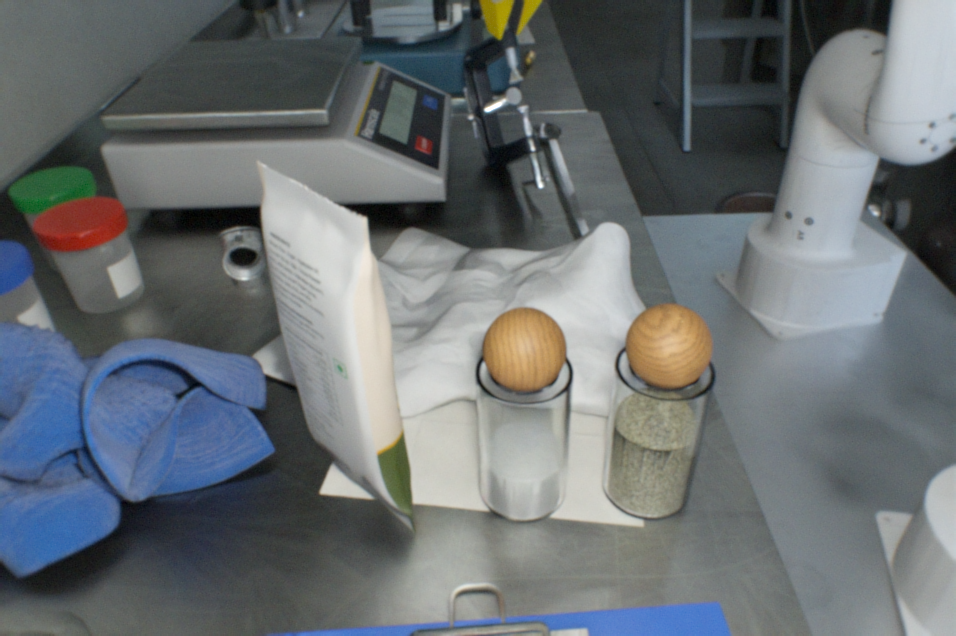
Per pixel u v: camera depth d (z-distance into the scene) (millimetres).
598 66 3936
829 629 475
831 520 546
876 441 611
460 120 856
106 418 370
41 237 505
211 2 1220
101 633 333
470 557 361
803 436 618
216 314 540
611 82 3710
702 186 2699
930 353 704
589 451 417
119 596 348
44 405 370
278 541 372
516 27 647
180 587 351
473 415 444
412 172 631
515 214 658
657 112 3342
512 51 648
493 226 641
